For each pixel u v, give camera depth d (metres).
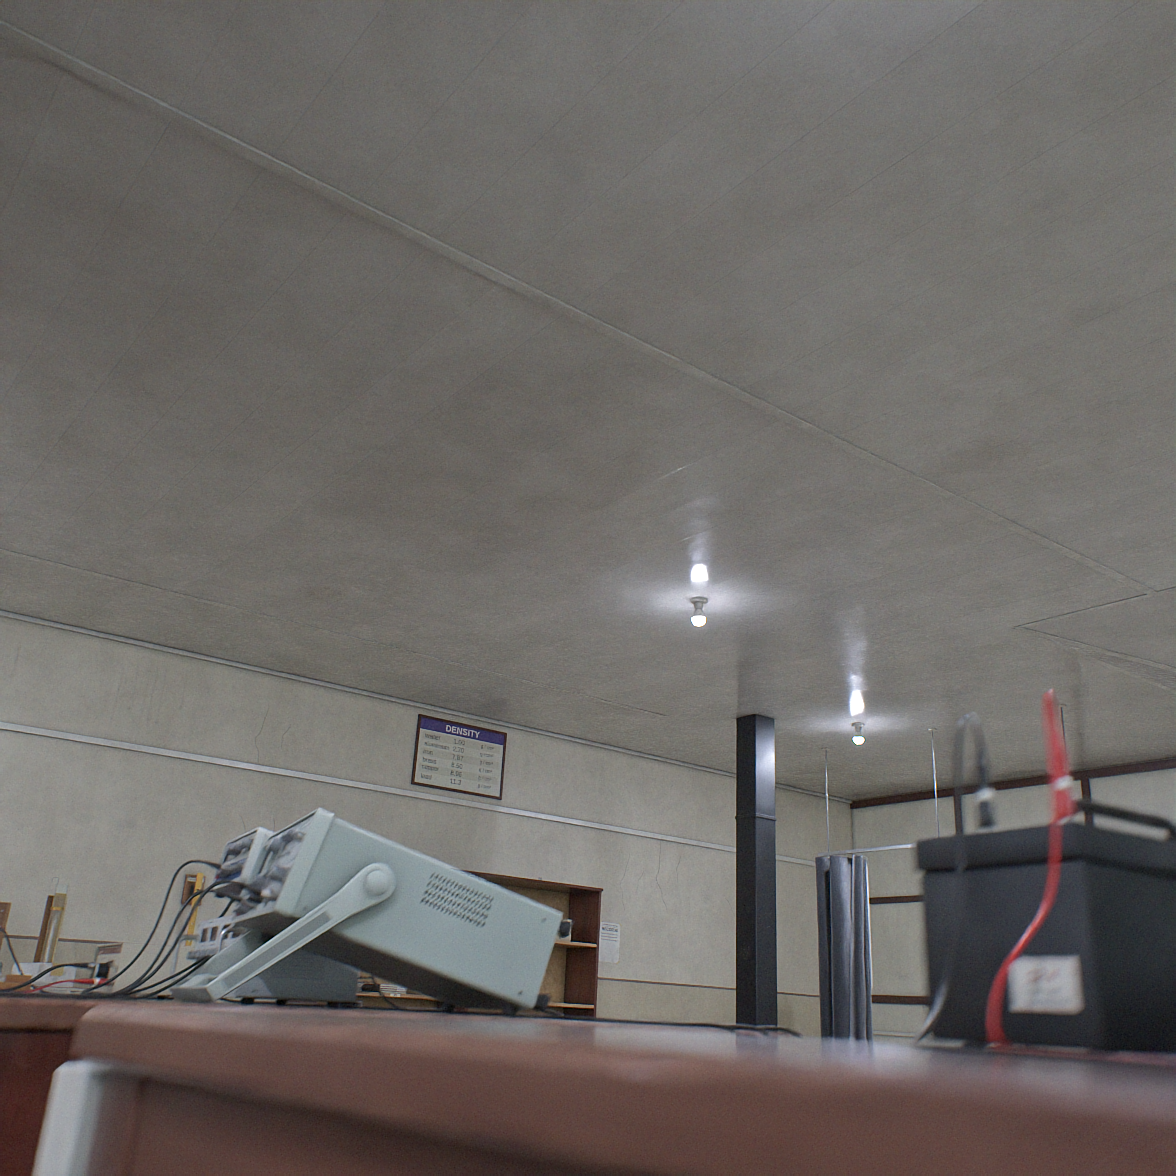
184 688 7.368
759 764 8.088
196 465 4.814
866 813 10.934
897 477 4.592
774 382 3.960
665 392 4.058
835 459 4.472
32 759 6.725
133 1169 0.555
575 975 8.494
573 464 4.624
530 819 8.758
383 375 4.047
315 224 3.287
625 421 4.269
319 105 2.856
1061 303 3.466
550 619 6.460
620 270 3.411
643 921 9.188
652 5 2.528
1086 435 4.206
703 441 4.386
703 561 5.529
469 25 2.603
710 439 4.368
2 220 3.356
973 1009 0.737
